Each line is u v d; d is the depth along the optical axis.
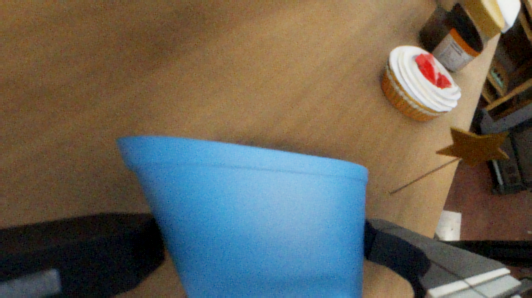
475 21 0.181
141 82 0.080
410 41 0.200
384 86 0.162
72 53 0.070
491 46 0.354
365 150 0.146
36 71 0.065
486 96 1.750
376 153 0.152
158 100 0.082
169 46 0.087
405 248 0.088
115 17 0.078
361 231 0.094
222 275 0.059
